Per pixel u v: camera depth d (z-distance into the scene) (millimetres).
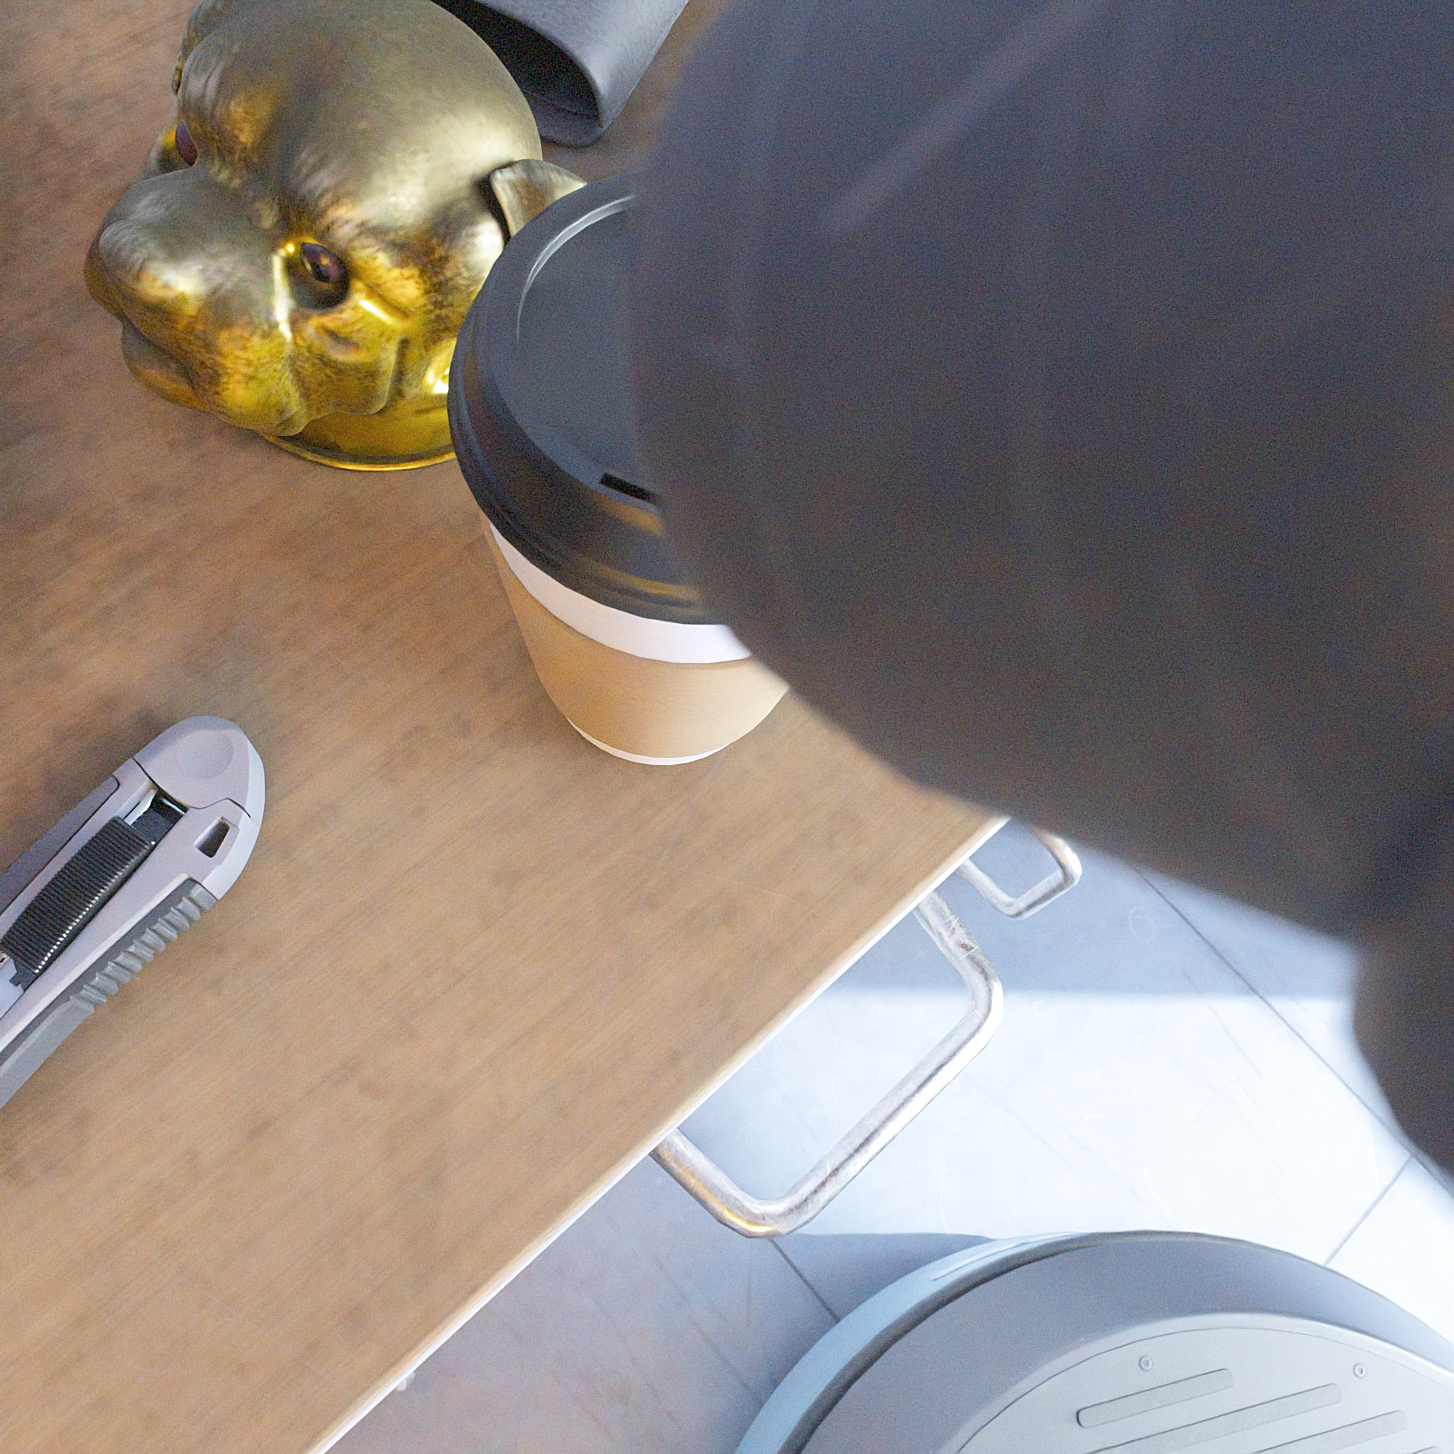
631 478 156
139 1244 218
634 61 303
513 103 234
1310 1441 745
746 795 258
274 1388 213
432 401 263
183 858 229
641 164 311
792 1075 1083
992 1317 797
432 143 223
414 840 248
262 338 229
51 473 266
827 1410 806
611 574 163
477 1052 235
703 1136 1058
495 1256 224
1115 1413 739
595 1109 234
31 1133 222
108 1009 231
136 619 257
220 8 237
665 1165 333
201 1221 221
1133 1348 754
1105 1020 1129
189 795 233
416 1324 219
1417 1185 1110
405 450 274
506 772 254
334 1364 215
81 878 223
